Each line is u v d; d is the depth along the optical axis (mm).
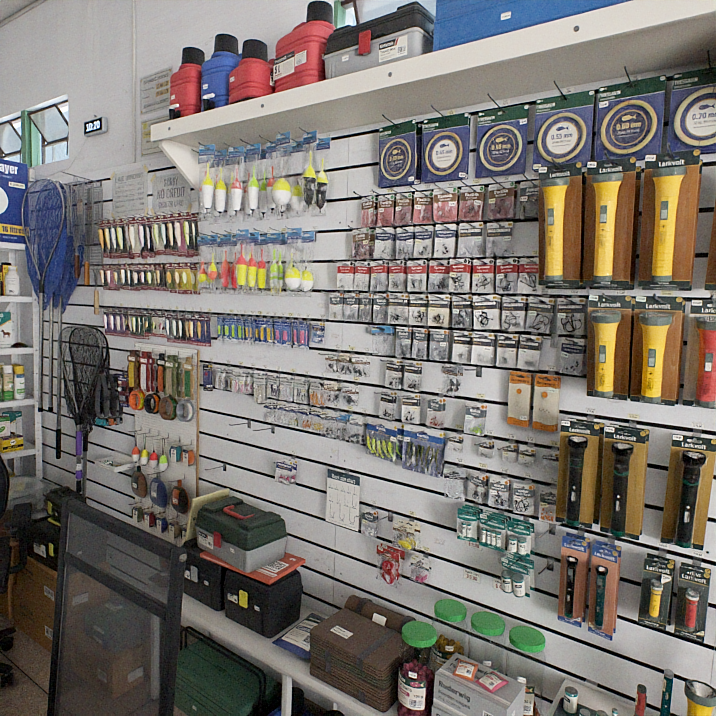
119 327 2797
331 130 1995
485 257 1714
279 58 1830
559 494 1525
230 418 2426
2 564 2407
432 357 1794
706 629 1416
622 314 1365
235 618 2092
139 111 2709
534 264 1575
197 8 2421
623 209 1363
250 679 2256
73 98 3050
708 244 1364
